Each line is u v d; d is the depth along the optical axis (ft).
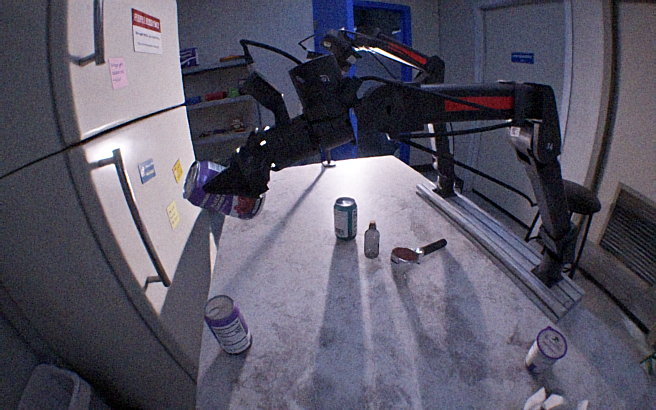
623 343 2.410
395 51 2.116
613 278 3.493
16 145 0.801
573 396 0.743
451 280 1.815
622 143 3.109
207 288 3.063
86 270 1.335
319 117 0.964
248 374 1.210
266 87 0.909
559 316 1.220
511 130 1.123
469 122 8.323
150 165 1.964
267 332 1.494
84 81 0.975
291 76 0.939
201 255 3.100
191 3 6.174
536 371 0.959
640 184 2.766
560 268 1.350
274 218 2.803
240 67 7.695
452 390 1.046
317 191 3.383
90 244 1.271
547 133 0.904
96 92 1.121
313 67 0.878
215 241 3.884
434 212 2.758
